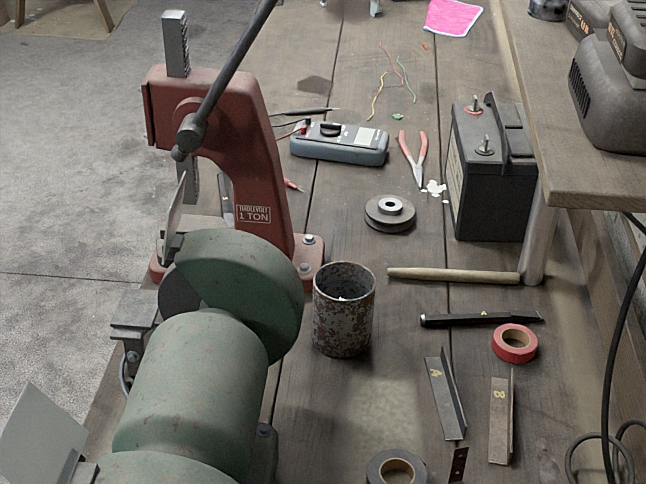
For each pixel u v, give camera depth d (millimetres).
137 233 2805
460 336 1140
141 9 4429
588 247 1239
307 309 1177
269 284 875
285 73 1798
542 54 948
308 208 1386
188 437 719
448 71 1826
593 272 1202
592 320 1173
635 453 968
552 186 722
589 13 929
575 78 828
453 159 1361
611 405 1044
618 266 1132
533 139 809
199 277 879
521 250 1302
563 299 1209
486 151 1238
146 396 747
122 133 3351
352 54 1886
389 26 2025
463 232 1306
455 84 1775
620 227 1232
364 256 1280
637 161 759
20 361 2308
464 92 1745
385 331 1144
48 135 3323
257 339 840
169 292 921
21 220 2849
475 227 1300
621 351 1047
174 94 1054
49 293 2544
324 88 1741
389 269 1229
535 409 1036
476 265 1269
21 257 2684
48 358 2320
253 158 1102
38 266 2649
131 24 4261
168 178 3087
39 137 3309
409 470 943
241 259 864
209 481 649
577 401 1049
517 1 1082
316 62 1848
